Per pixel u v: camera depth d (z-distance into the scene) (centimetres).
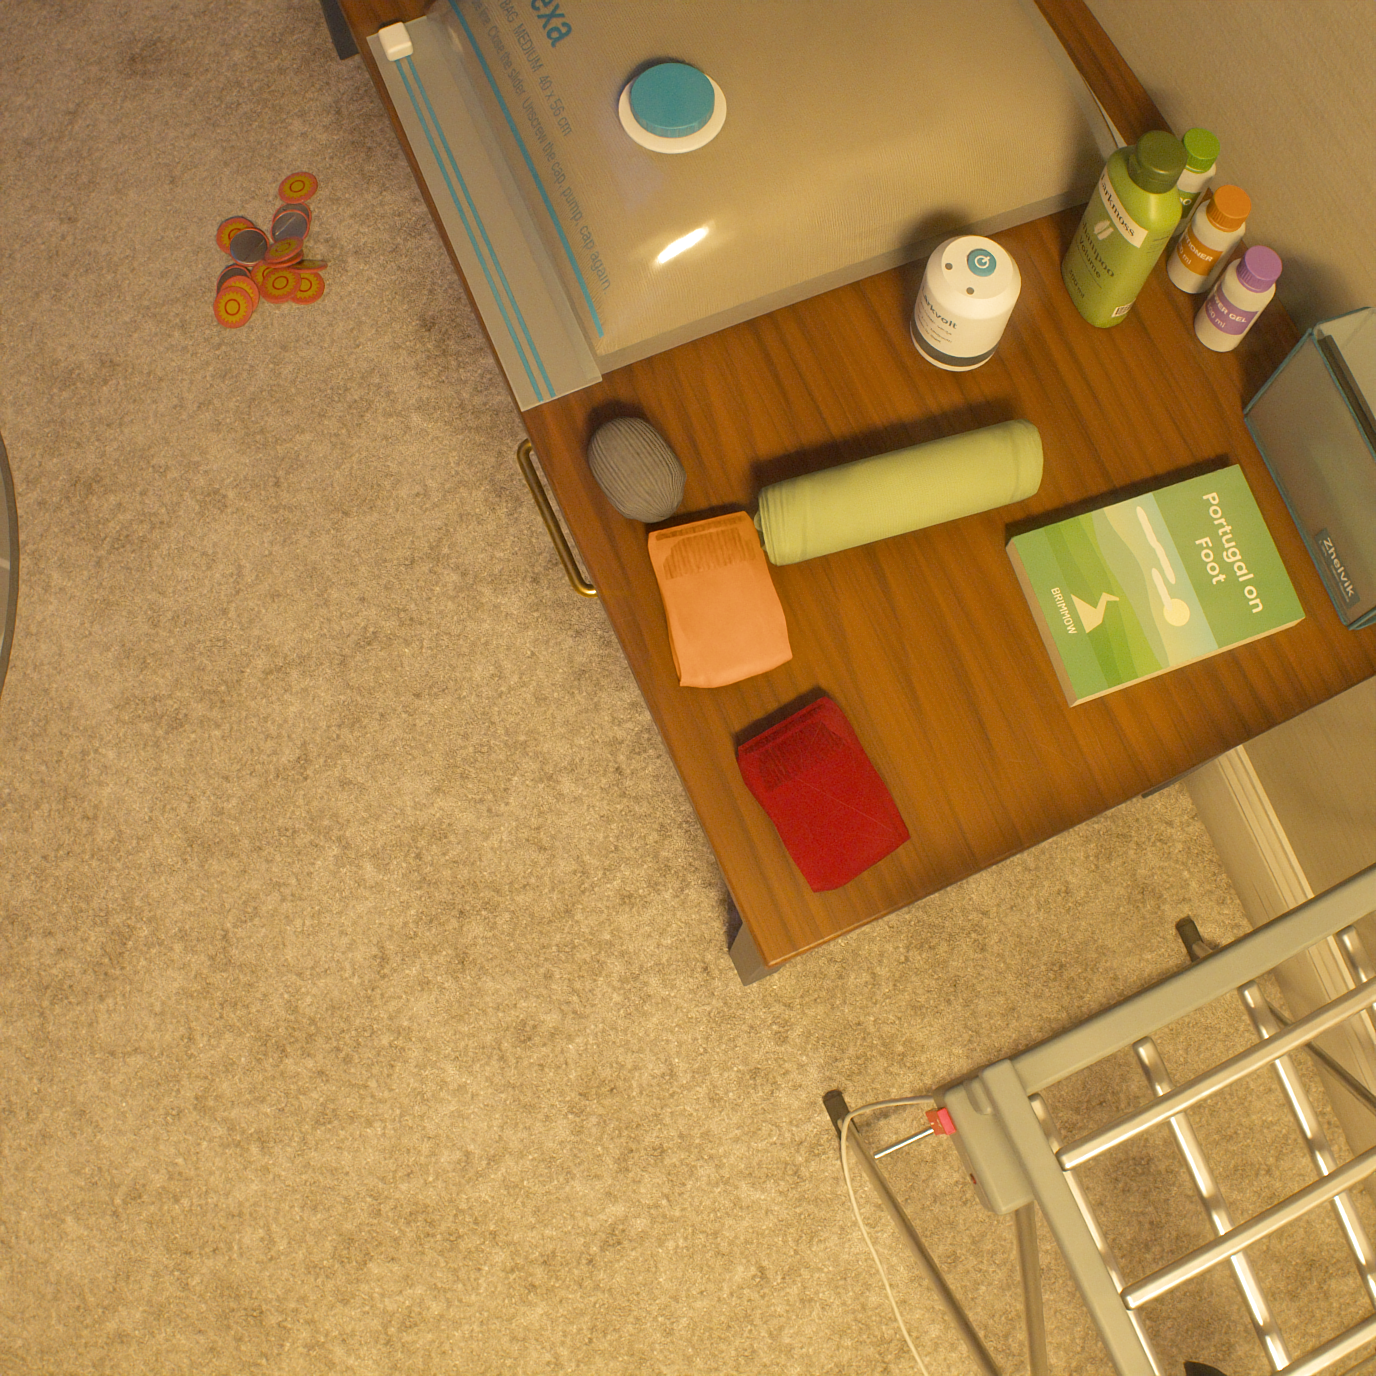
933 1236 166.1
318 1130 169.1
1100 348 115.2
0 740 180.8
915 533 111.3
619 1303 164.2
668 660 108.8
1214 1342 162.2
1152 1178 167.4
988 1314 163.6
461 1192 167.5
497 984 173.6
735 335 115.4
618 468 107.4
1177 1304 163.5
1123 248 104.5
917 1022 172.4
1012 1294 164.2
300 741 180.9
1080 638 106.7
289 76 205.7
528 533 187.5
